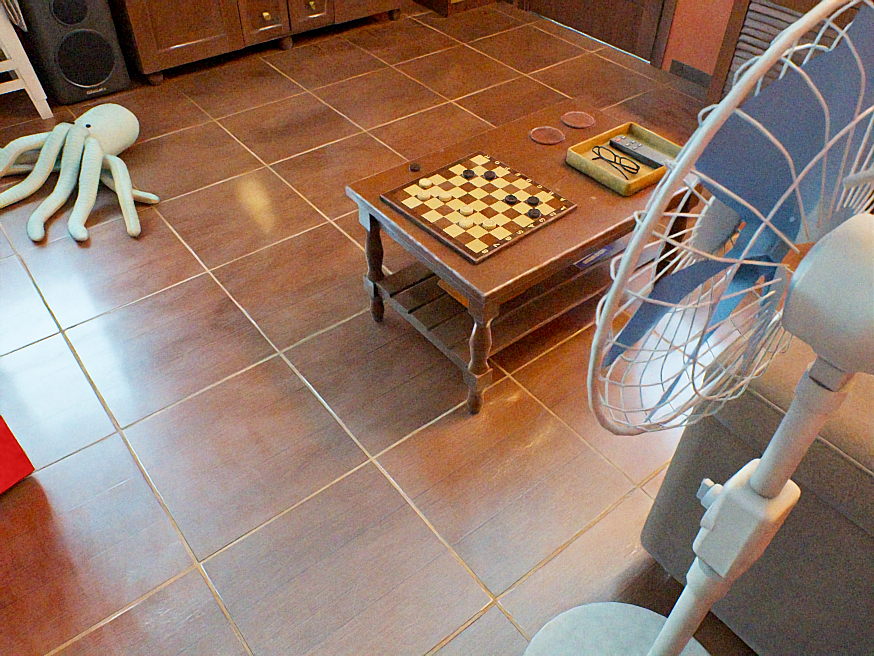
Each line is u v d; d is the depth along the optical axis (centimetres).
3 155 232.2
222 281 204.8
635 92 299.3
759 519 71.7
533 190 163.7
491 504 152.7
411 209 157.2
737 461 105.7
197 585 138.1
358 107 284.7
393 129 272.0
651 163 172.6
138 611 134.1
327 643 130.5
